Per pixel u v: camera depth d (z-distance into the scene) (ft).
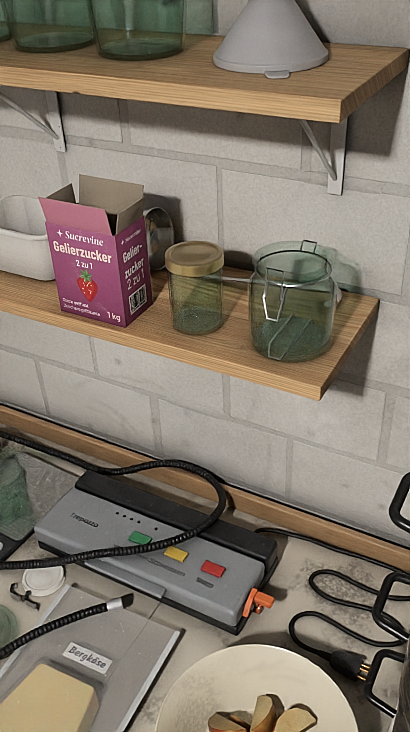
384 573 3.647
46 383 4.460
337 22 2.482
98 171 3.349
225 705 3.042
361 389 3.294
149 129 3.089
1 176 3.676
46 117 3.326
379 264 2.905
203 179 3.093
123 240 2.679
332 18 2.483
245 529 3.664
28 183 3.610
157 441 4.241
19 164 3.570
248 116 2.834
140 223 2.756
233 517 3.998
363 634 3.365
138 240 2.773
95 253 2.709
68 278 2.856
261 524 3.948
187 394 3.886
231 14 2.646
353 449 3.518
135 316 2.898
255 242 3.139
